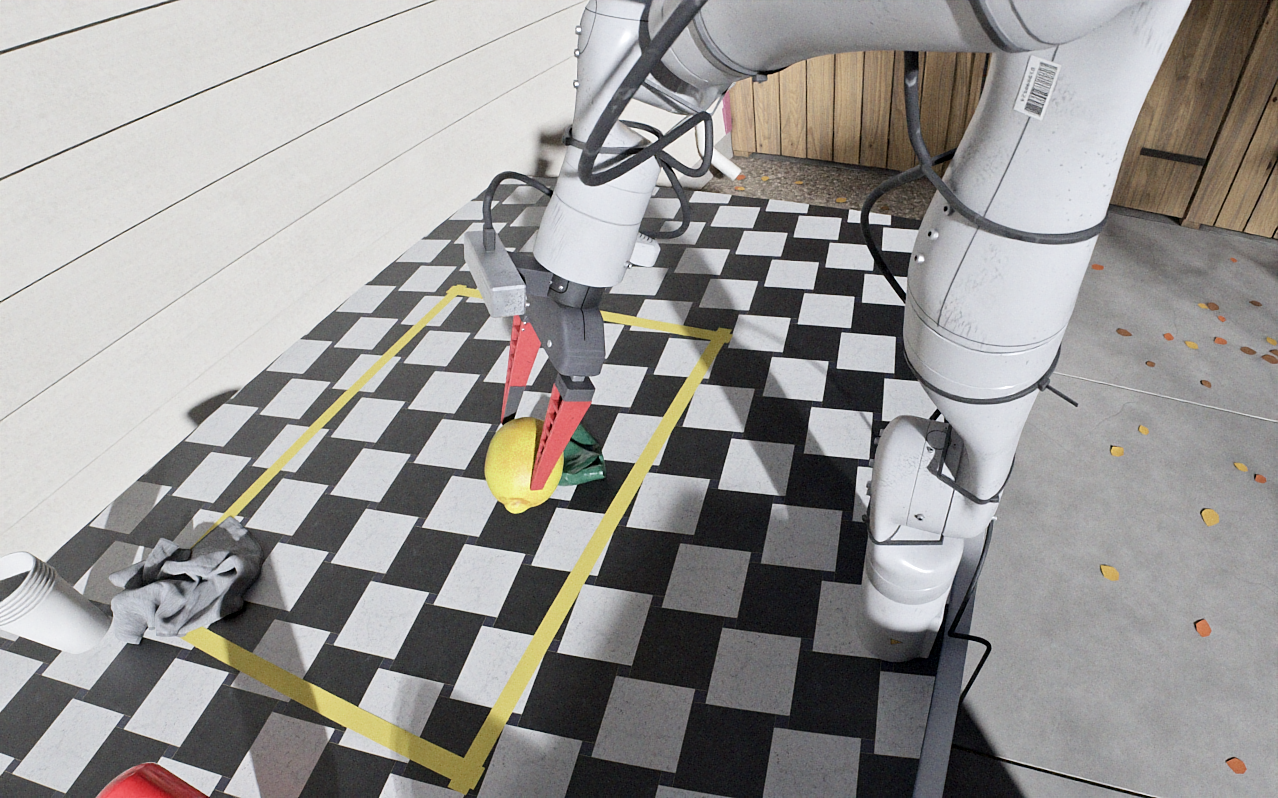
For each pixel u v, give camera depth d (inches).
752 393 40.12
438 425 38.83
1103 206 10.65
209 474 36.24
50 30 31.54
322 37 47.65
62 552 32.09
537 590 30.78
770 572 31.41
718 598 30.46
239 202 45.08
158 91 37.74
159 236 40.24
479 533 33.15
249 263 47.11
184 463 36.93
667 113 106.14
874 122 121.56
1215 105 98.35
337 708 26.37
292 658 27.99
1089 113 9.54
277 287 49.74
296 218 49.80
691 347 43.34
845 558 31.86
